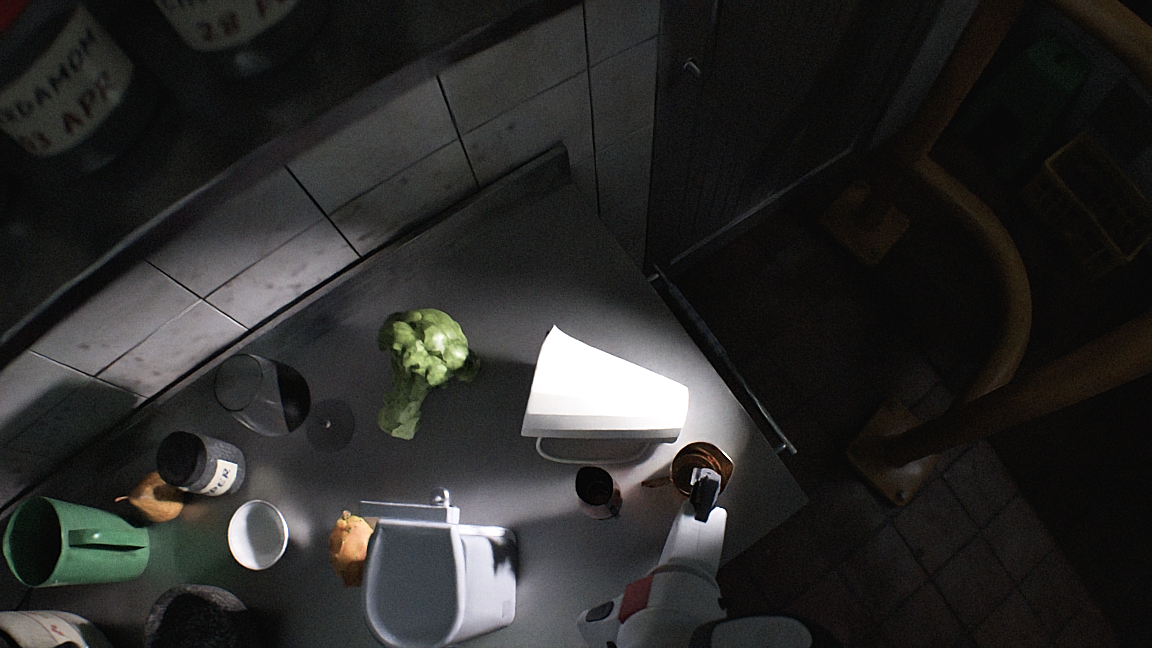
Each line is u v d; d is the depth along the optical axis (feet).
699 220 5.004
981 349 5.275
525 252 3.021
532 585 2.446
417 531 1.786
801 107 4.303
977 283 5.522
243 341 2.630
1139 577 4.286
